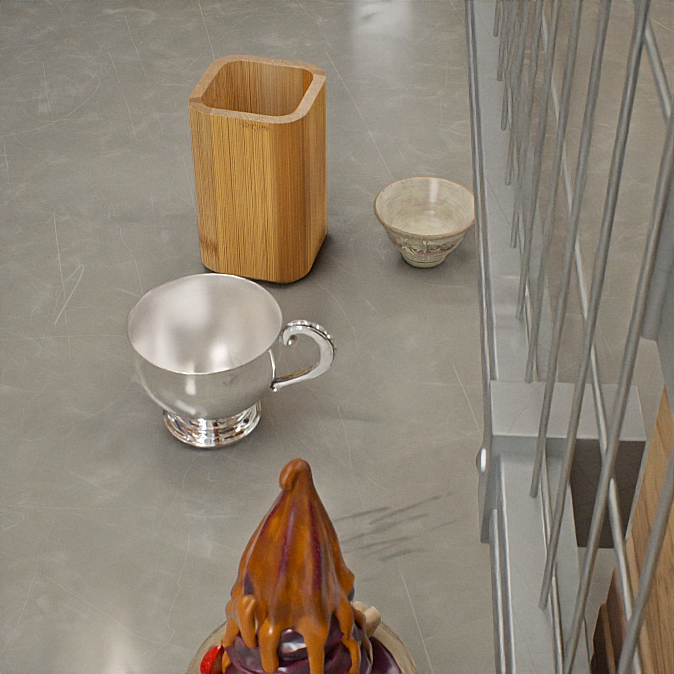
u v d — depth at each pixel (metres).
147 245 0.824
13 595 0.613
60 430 0.697
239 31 1.043
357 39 1.033
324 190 0.796
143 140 0.919
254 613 0.469
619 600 0.434
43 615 0.604
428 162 0.897
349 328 0.762
